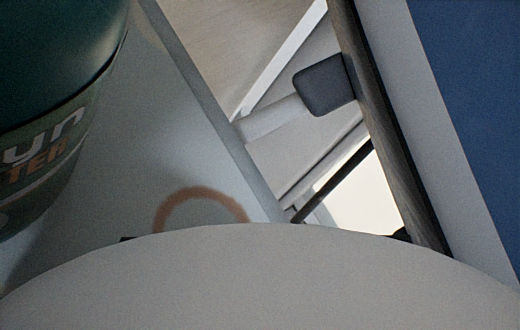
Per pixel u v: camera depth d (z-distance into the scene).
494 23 0.221
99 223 0.218
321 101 0.260
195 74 0.241
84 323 0.082
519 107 0.217
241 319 0.078
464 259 0.238
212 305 0.081
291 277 0.085
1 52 0.125
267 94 0.947
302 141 0.934
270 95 0.943
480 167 0.228
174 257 0.091
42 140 0.155
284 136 0.958
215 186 0.230
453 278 0.091
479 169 0.229
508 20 0.219
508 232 0.224
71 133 0.165
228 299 0.082
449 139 0.235
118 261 0.093
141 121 0.230
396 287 0.086
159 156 0.228
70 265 0.097
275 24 0.740
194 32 0.652
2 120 0.138
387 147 0.254
